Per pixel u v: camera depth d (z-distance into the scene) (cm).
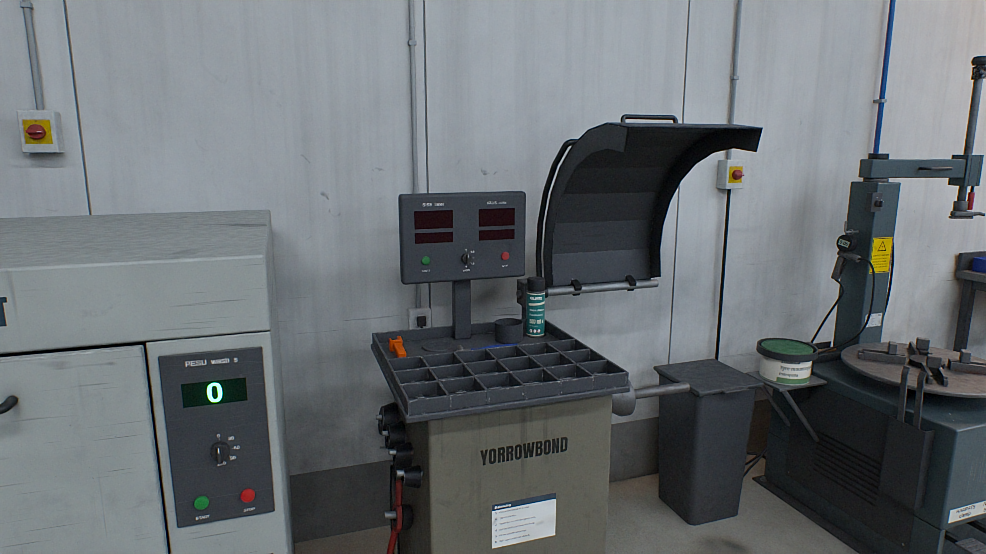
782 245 302.2
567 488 183.3
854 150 305.9
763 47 277.7
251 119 215.6
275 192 222.6
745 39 273.9
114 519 120.6
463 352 194.4
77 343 114.8
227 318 122.6
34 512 115.7
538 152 252.3
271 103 216.7
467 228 208.1
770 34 277.7
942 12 308.1
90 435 116.4
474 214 208.0
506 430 172.9
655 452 300.5
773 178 293.0
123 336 117.1
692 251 285.7
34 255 121.4
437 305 250.4
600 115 258.1
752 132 191.4
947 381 222.9
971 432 210.3
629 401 208.3
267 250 139.7
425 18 228.2
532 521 181.4
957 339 347.6
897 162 269.7
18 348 111.8
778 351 253.9
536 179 254.2
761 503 277.0
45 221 178.7
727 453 257.1
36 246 132.6
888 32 294.2
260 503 131.2
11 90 191.8
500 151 247.0
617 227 242.1
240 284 122.2
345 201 231.1
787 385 252.8
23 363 110.6
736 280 297.0
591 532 189.2
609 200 234.7
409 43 225.5
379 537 253.2
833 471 257.0
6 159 194.7
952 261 343.7
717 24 268.0
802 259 308.0
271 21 211.9
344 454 249.3
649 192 238.5
